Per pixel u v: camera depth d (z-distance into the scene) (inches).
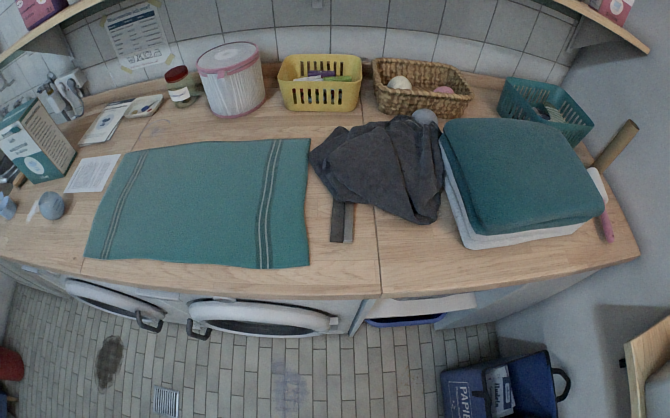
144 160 22.03
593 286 24.50
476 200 15.79
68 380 34.00
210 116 25.68
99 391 34.79
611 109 20.94
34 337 36.92
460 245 18.33
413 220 18.39
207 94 23.59
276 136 23.89
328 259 17.62
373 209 19.91
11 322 36.73
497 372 36.15
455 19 23.93
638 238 18.17
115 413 33.05
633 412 8.16
